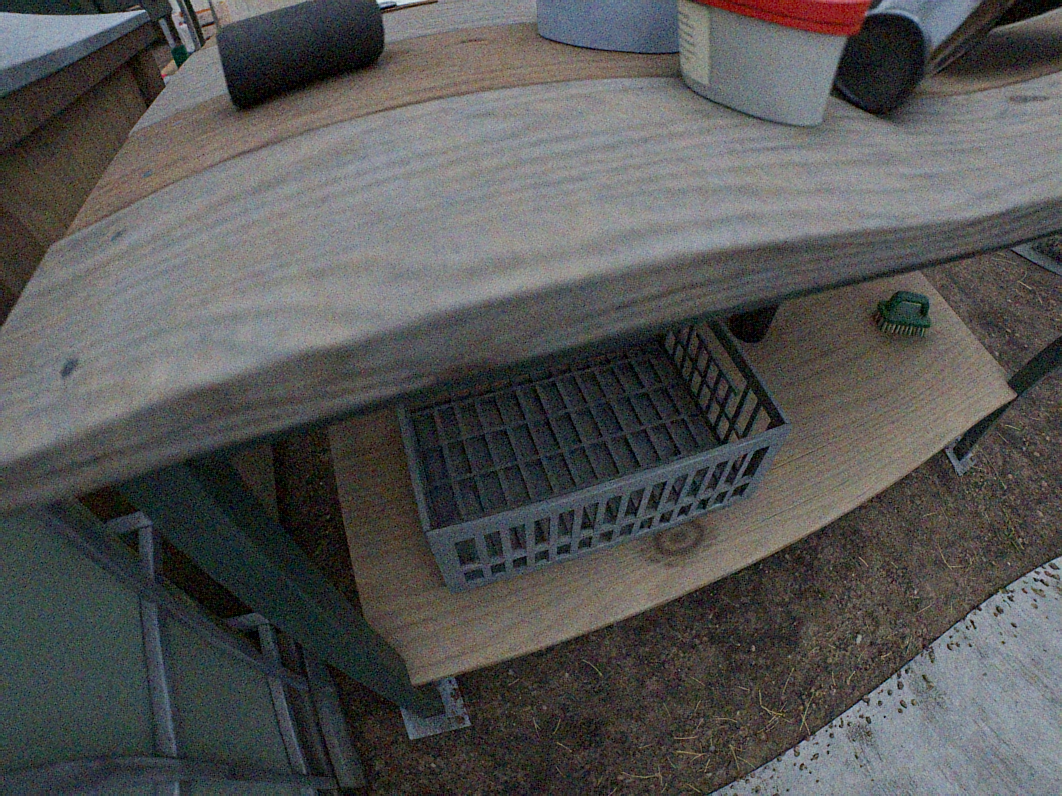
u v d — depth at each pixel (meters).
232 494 0.251
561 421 0.791
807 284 0.191
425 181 0.191
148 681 0.297
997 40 0.428
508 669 0.829
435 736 0.759
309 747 0.548
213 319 0.153
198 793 0.287
